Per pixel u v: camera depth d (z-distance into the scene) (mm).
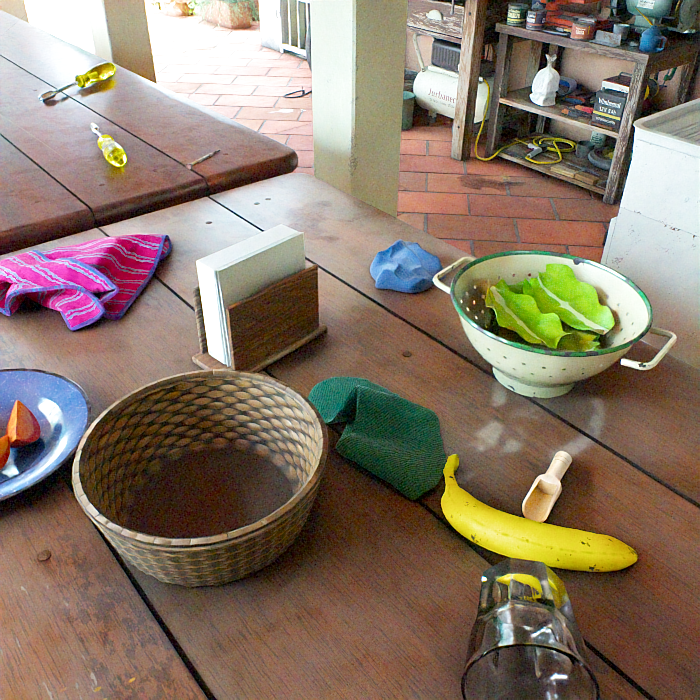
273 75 4693
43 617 527
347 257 993
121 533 493
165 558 503
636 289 736
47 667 495
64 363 784
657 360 649
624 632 520
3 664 496
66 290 855
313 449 594
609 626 524
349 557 572
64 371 772
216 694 479
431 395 744
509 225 2849
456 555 575
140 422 629
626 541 589
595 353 641
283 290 754
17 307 868
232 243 1025
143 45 3047
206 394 653
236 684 485
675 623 527
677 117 1897
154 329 840
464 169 3352
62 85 1638
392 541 586
